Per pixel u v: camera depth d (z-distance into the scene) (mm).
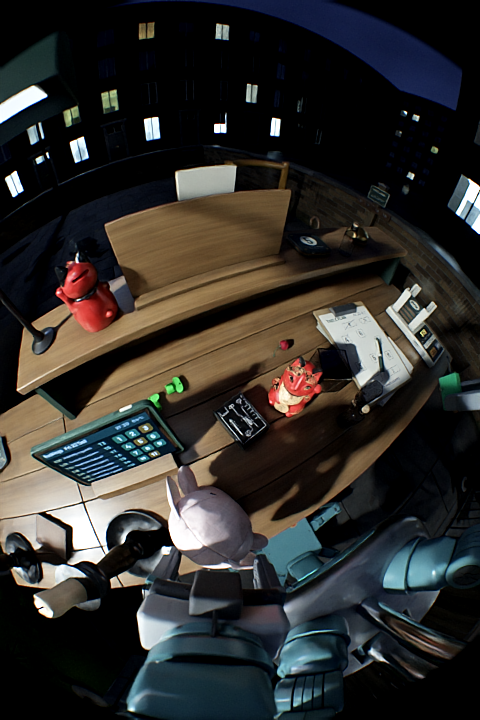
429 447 1226
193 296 390
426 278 1558
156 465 364
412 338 560
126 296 391
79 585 103
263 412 462
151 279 361
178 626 50
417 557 182
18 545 217
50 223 3502
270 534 331
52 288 2075
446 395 238
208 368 512
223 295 393
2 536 210
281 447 424
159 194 3592
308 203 2598
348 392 487
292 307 619
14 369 1487
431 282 1517
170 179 4332
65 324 357
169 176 4559
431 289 1552
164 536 317
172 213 274
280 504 363
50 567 218
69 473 290
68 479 355
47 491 328
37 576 181
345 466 398
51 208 3433
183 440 427
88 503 335
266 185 3151
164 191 3697
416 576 147
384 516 1001
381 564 228
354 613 166
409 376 494
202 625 51
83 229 2922
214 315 593
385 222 1705
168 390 460
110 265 2227
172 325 552
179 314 373
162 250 323
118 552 217
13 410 417
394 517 316
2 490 290
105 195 4053
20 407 426
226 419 410
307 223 2855
